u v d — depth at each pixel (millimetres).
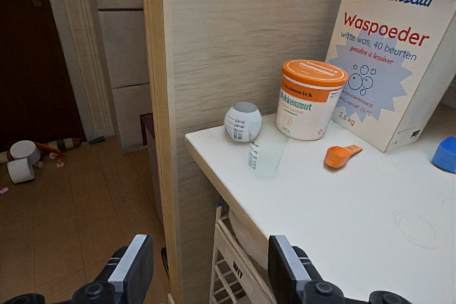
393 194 382
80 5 1476
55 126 1757
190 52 420
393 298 76
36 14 1399
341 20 487
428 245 312
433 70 391
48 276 1107
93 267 1156
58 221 1338
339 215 342
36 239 1244
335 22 544
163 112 486
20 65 1482
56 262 1161
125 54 1459
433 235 325
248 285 548
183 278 793
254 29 456
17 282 1076
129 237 1295
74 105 1748
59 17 1447
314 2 490
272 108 587
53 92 1642
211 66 453
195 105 480
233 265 594
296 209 346
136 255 102
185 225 656
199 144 451
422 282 273
